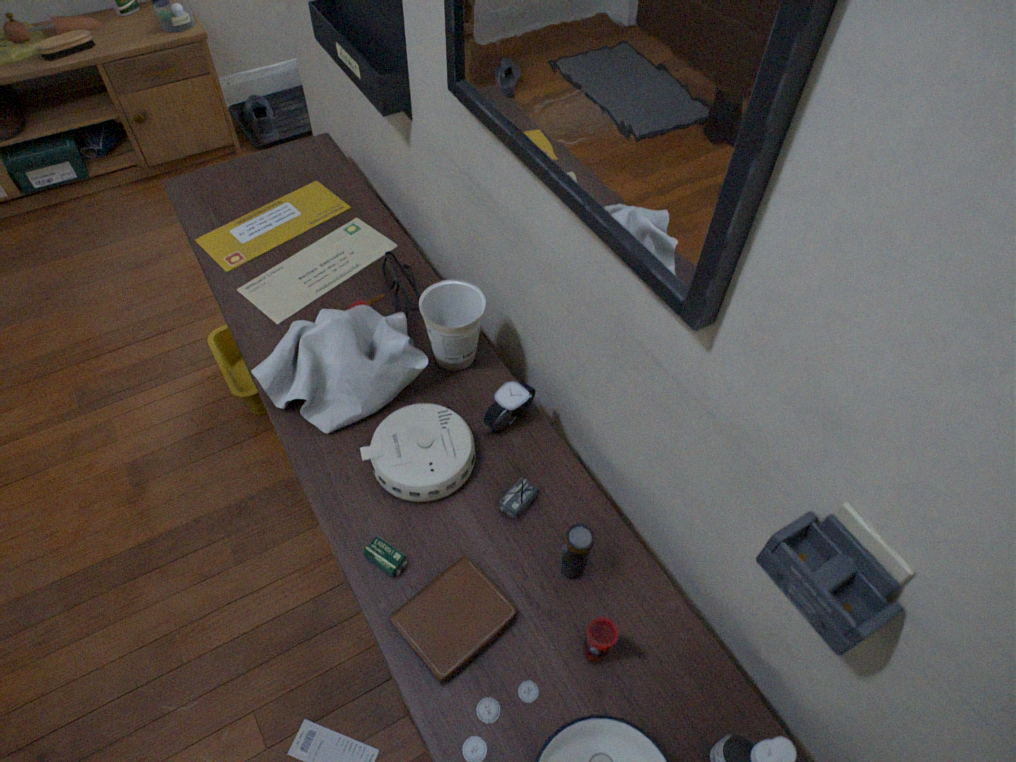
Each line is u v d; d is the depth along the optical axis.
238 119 2.783
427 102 0.972
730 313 0.586
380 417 0.926
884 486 0.509
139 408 1.897
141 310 2.126
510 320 1.025
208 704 1.432
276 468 1.789
